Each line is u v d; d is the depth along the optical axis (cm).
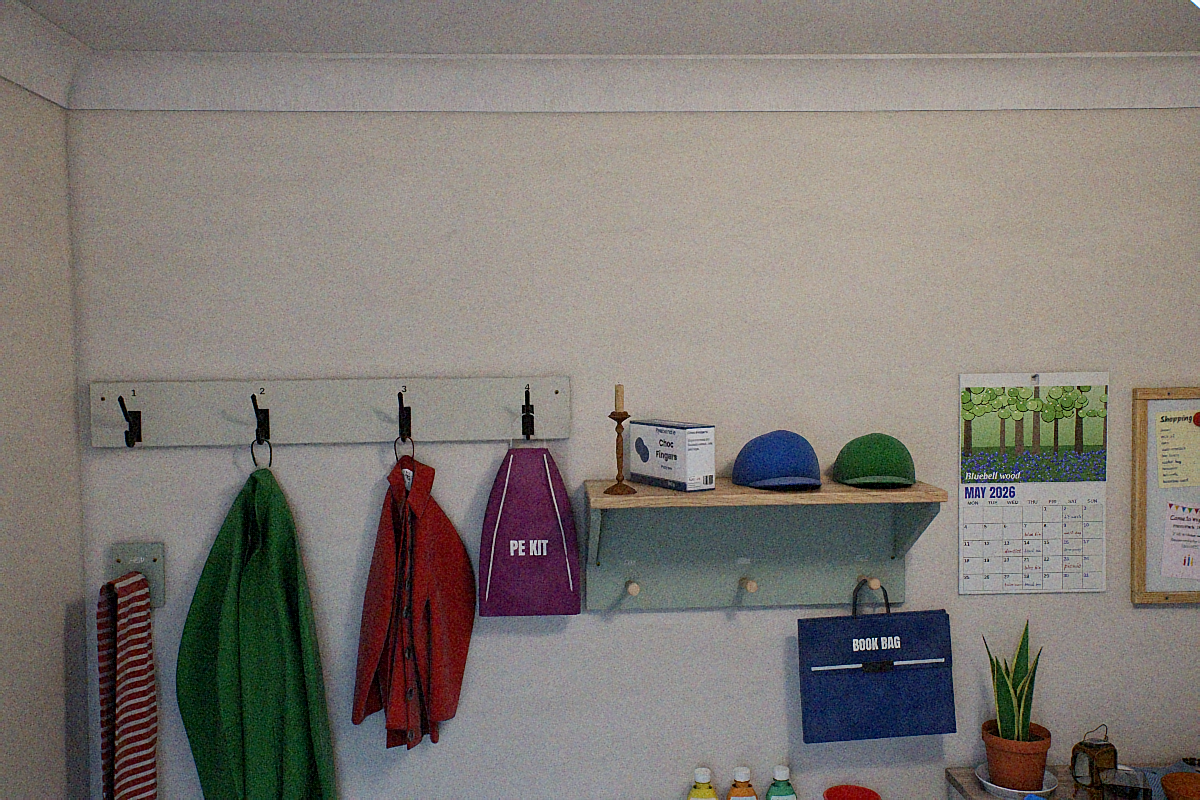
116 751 191.0
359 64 197.9
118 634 191.3
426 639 203.9
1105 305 214.0
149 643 202.3
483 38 186.3
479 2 166.6
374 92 202.6
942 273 211.8
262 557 201.6
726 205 208.8
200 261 203.7
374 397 205.0
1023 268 212.7
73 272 202.5
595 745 212.6
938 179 210.8
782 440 196.0
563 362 208.5
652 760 213.4
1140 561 214.8
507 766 211.9
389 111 203.7
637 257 208.3
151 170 202.4
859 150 209.7
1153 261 214.1
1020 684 206.6
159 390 202.7
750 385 210.8
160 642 206.9
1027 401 213.2
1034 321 213.3
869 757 215.9
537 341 208.0
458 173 205.6
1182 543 215.7
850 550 211.7
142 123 201.9
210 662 206.3
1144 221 213.5
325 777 199.8
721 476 211.4
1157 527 215.4
